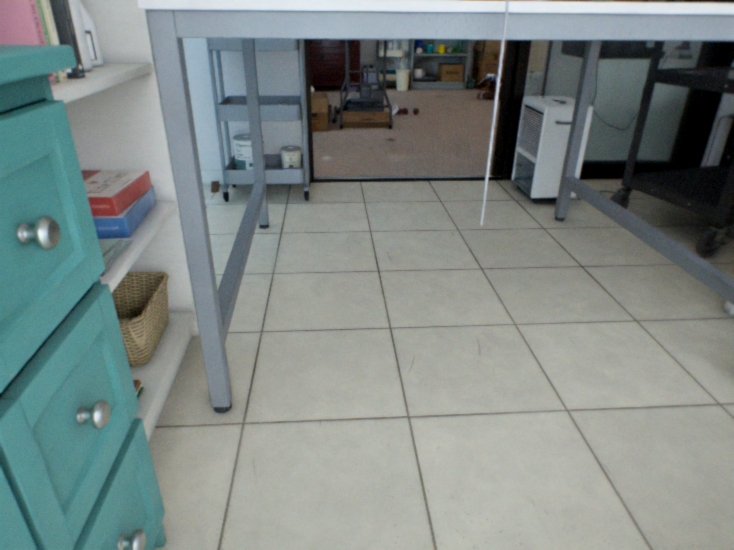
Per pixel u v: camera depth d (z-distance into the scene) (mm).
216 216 2524
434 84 6663
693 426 1267
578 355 1526
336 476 1122
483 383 1407
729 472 1141
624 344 1578
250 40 2025
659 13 945
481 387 1392
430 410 1310
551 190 2668
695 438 1231
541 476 1127
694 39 980
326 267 2034
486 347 1558
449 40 6723
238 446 1197
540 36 955
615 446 1207
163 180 1374
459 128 4472
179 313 1547
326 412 1301
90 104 1276
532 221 2499
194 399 1340
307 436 1227
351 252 2162
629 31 964
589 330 1646
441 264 2066
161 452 1179
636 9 938
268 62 2719
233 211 2589
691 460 1171
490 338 1601
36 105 567
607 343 1582
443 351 1538
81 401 643
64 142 601
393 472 1133
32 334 528
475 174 3213
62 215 608
